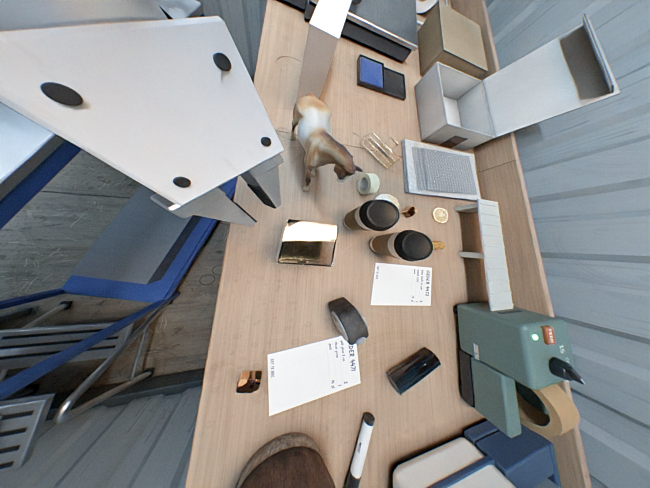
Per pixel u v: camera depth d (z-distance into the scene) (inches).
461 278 16.64
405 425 12.30
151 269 28.66
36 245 31.70
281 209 12.51
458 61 19.06
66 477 19.68
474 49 19.96
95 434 24.49
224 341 10.00
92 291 28.76
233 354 10.01
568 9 17.31
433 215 16.90
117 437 23.75
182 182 2.98
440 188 17.49
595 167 14.85
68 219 33.68
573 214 16.09
